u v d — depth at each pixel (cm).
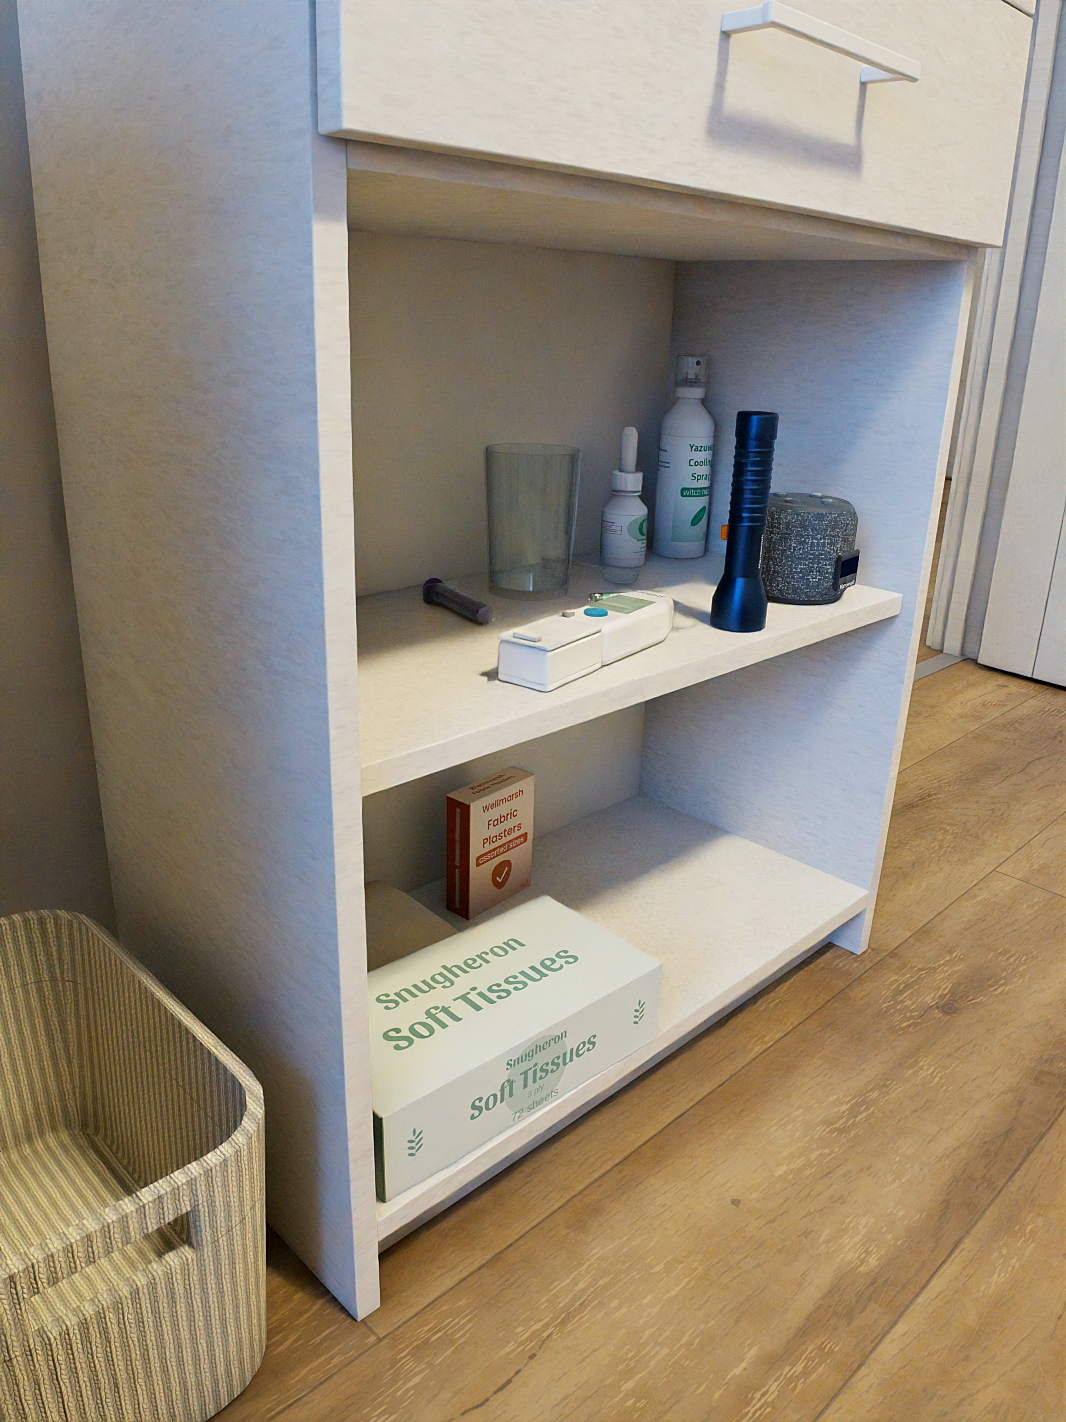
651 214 51.7
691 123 47.4
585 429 88.4
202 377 45.8
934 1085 77.1
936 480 78.5
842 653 87.6
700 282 89.2
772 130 51.5
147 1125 62.3
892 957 92.9
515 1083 61.9
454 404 77.9
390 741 51.0
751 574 69.8
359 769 46.5
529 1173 68.2
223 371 44.5
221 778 53.4
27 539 62.8
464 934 71.6
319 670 44.2
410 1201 57.5
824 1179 68.2
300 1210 59.2
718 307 88.5
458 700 56.6
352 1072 51.4
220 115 40.4
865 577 84.5
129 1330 45.3
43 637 65.1
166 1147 60.6
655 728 104.7
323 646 43.5
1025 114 152.3
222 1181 46.6
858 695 87.4
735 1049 80.6
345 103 35.4
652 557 91.8
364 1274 56.4
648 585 82.2
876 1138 71.8
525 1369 54.9
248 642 48.1
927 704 156.1
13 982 64.5
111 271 50.0
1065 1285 60.3
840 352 81.5
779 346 85.2
